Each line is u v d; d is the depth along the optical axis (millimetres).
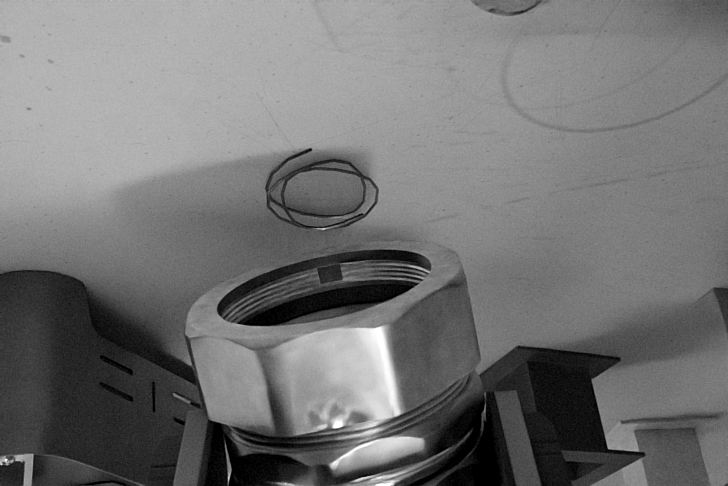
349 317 218
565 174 330
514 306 406
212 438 237
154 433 363
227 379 226
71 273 348
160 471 234
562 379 451
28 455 313
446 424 229
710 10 272
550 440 236
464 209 341
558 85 291
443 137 305
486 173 324
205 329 229
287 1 251
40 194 308
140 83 271
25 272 342
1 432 316
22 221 318
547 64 283
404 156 311
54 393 326
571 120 306
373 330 214
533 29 270
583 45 278
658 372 480
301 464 223
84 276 350
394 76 279
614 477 610
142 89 273
